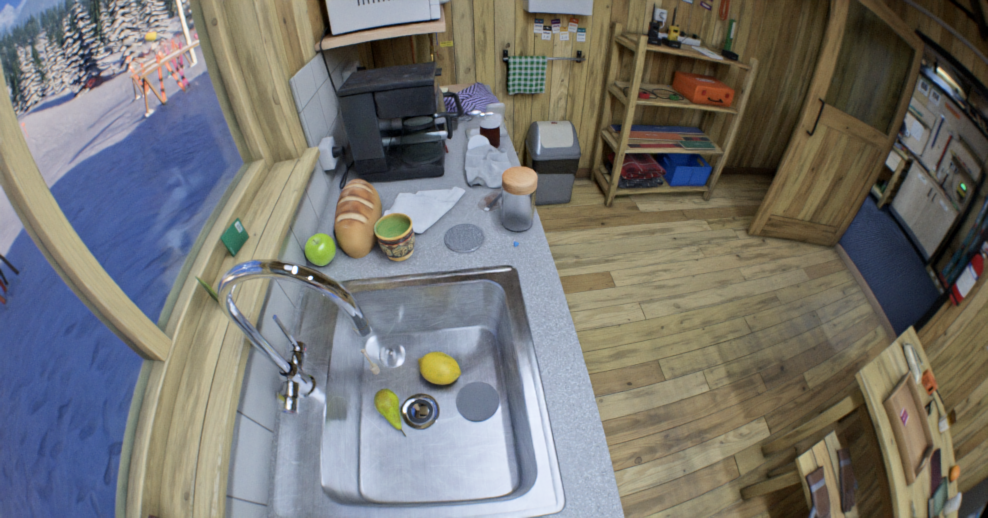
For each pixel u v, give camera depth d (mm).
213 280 548
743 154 2526
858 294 1659
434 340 875
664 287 1863
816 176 1643
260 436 494
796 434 938
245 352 469
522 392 607
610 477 485
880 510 573
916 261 1795
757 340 1560
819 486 619
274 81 674
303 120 845
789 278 1837
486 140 1108
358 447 676
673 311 1747
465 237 873
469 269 806
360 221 822
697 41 1726
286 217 676
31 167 138
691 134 2228
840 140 1394
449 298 816
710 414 1328
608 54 1894
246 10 530
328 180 1042
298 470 491
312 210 901
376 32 915
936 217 1466
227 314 400
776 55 1797
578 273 1961
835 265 1880
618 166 2107
